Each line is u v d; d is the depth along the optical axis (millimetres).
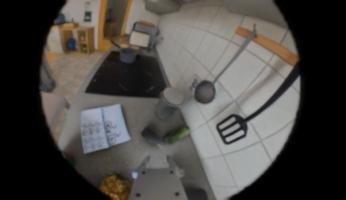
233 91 221
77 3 853
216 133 247
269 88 123
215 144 237
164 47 865
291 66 70
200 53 376
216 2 265
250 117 131
